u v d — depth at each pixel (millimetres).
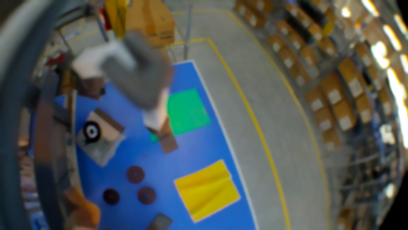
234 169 523
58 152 451
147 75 222
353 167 719
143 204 429
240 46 2245
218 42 2246
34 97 331
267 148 1435
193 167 526
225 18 2692
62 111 512
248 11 2341
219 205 448
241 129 1546
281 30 1760
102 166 488
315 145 1423
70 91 1322
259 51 2240
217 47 2175
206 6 2922
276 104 1732
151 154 542
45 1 86
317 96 1401
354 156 791
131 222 392
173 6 2821
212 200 448
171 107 641
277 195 1142
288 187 1174
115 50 204
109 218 386
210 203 446
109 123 549
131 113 621
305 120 1625
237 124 1574
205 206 436
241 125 1570
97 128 502
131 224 387
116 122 553
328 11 788
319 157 1323
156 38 727
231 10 2813
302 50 1489
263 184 1228
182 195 466
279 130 1547
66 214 303
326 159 1290
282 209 1036
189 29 681
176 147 548
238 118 1611
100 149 507
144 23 644
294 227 850
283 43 1930
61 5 148
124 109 628
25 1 67
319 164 1269
